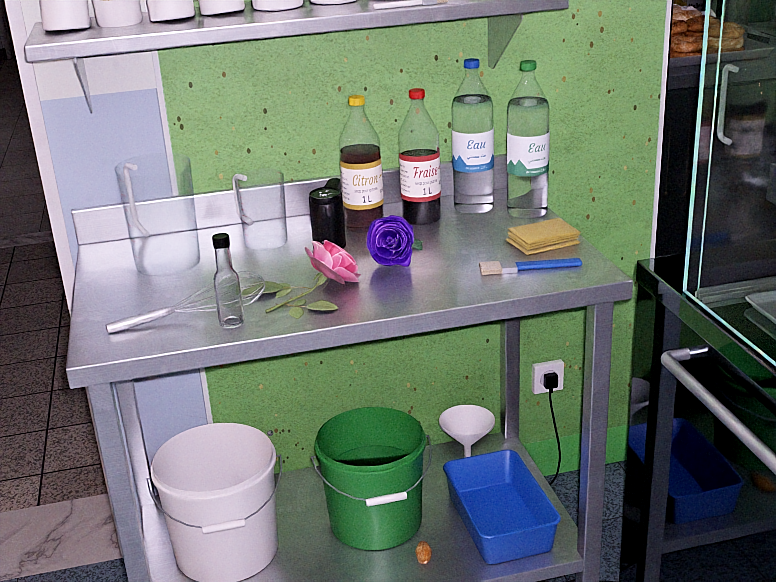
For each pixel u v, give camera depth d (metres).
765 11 8.351
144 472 2.405
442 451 2.587
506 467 2.434
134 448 2.372
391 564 2.203
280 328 1.771
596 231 2.512
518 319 2.482
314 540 2.291
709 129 2.716
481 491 2.422
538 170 2.136
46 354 3.617
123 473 1.813
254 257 2.070
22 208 5.076
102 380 1.700
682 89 2.664
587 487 2.095
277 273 1.990
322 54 2.163
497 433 2.649
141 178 2.181
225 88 2.143
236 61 2.125
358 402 2.551
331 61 2.174
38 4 1.986
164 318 1.832
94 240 2.187
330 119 2.227
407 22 1.912
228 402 2.460
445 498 2.407
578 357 2.659
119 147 2.141
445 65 2.240
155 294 1.930
